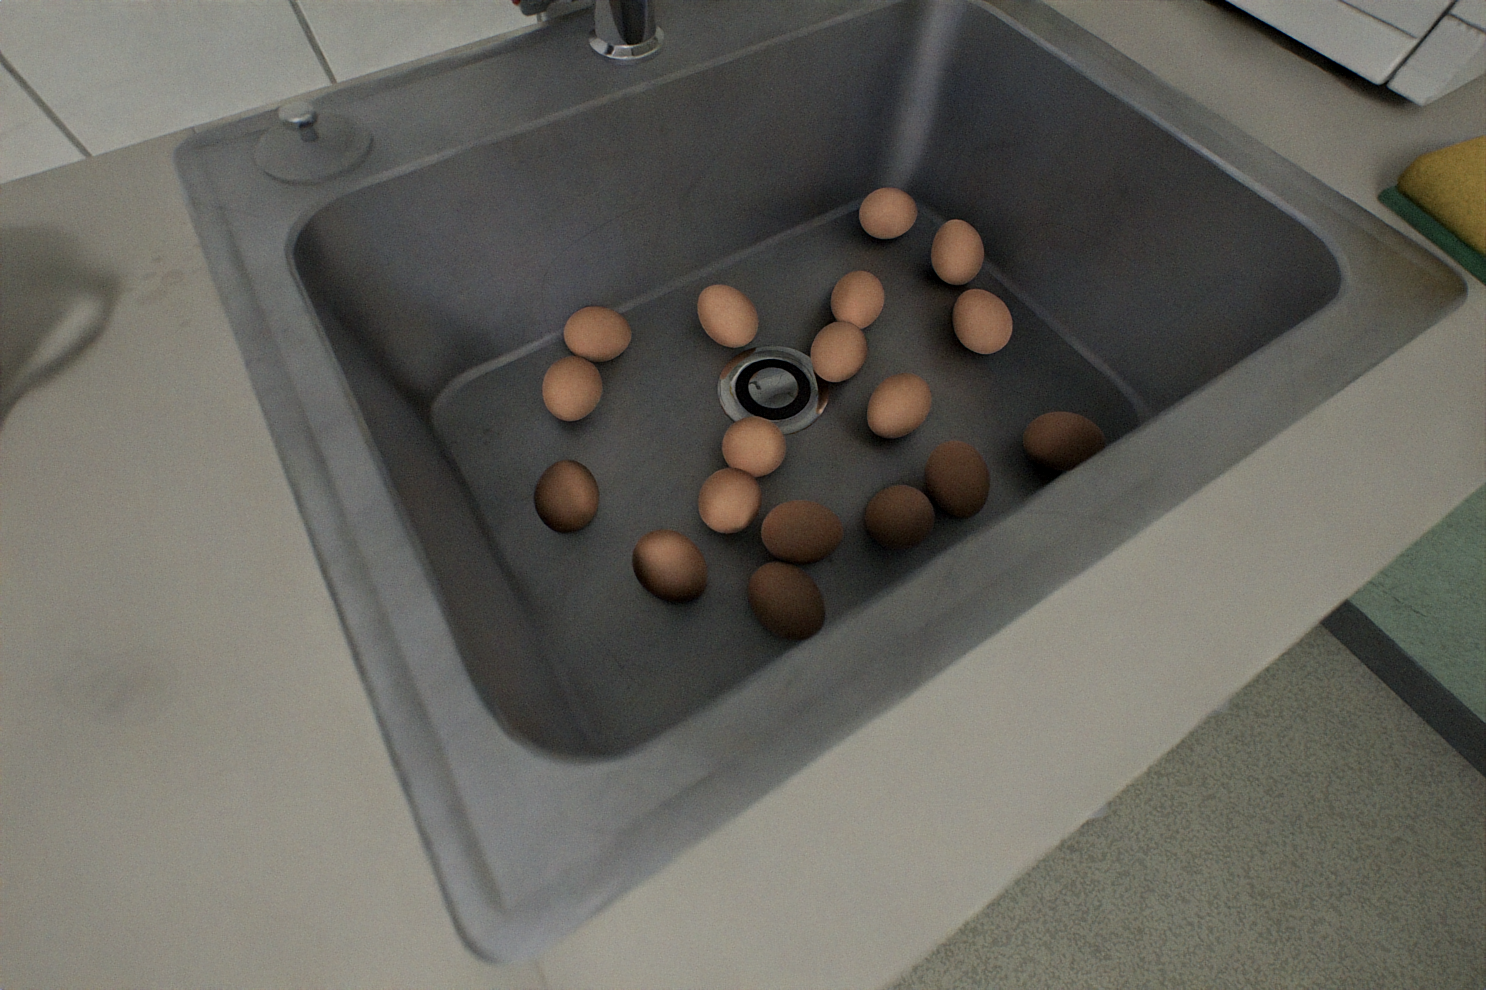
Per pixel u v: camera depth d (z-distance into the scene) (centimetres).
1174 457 32.6
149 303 36.4
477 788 25.1
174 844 24.2
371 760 25.7
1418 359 36.1
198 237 38.6
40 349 34.8
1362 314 37.3
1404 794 110.5
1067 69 49.1
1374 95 47.6
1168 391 52.7
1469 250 39.0
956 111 58.6
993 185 58.7
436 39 47.4
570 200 49.4
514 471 51.4
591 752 38.3
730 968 22.8
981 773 25.8
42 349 34.8
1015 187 56.9
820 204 63.9
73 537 29.8
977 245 58.2
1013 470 52.2
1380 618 114.8
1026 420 54.5
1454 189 38.6
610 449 52.5
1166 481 31.7
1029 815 25.2
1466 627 104.2
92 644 27.6
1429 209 39.9
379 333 46.9
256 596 28.7
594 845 24.2
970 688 27.4
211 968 22.5
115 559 29.4
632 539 48.8
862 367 56.8
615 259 55.5
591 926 23.3
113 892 23.5
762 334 58.3
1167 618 28.9
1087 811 25.3
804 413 54.3
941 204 64.5
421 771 25.2
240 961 22.6
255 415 33.1
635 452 52.4
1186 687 27.5
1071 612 29.0
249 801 24.9
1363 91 47.8
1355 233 40.4
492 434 52.9
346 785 25.2
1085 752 26.3
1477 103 47.4
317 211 40.2
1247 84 48.0
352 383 35.3
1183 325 50.0
